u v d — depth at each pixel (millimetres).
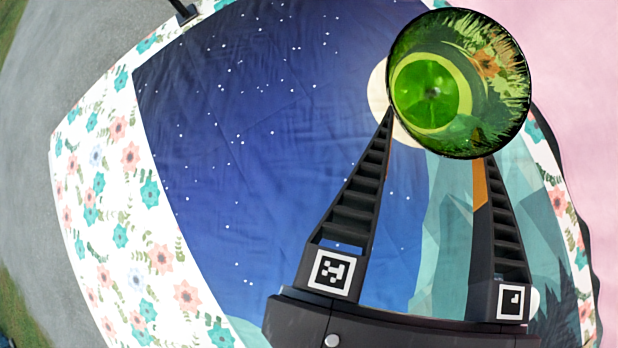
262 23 509
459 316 397
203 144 491
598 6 153
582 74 261
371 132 456
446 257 416
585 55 233
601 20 164
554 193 396
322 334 89
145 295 474
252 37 507
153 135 510
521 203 406
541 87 376
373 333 88
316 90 476
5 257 1680
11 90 2019
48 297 1486
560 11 224
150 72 534
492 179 132
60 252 1494
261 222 461
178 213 482
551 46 289
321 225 121
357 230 119
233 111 491
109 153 525
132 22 1640
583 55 237
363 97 464
